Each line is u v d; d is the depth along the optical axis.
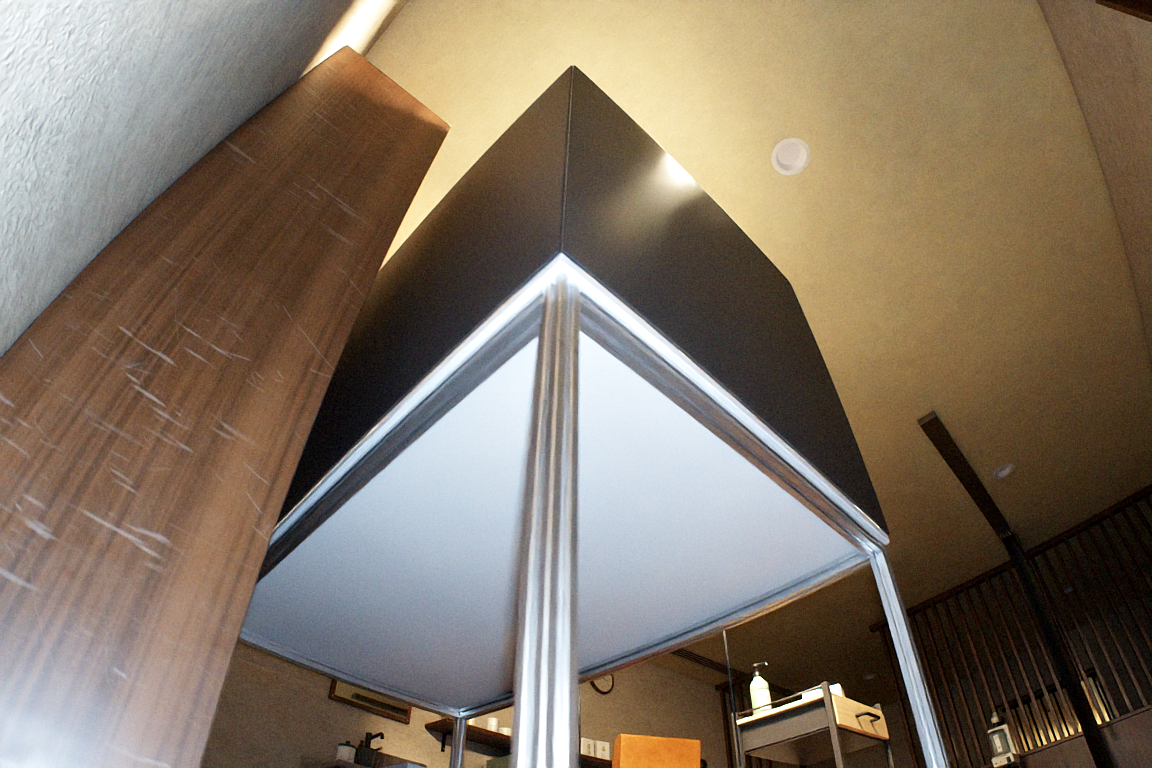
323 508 1.080
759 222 2.448
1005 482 3.685
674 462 1.035
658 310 0.905
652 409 0.950
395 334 1.224
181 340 0.675
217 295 0.750
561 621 0.462
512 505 1.118
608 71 2.035
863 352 2.916
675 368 0.878
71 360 0.550
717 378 0.933
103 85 0.380
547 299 0.763
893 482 3.638
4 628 0.387
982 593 4.824
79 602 0.448
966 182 2.267
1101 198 2.256
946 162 2.213
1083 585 4.920
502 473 1.055
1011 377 3.025
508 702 1.787
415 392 0.934
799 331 1.609
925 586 4.639
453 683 1.765
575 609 0.471
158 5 0.374
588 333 0.808
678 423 0.971
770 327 1.376
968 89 1.995
